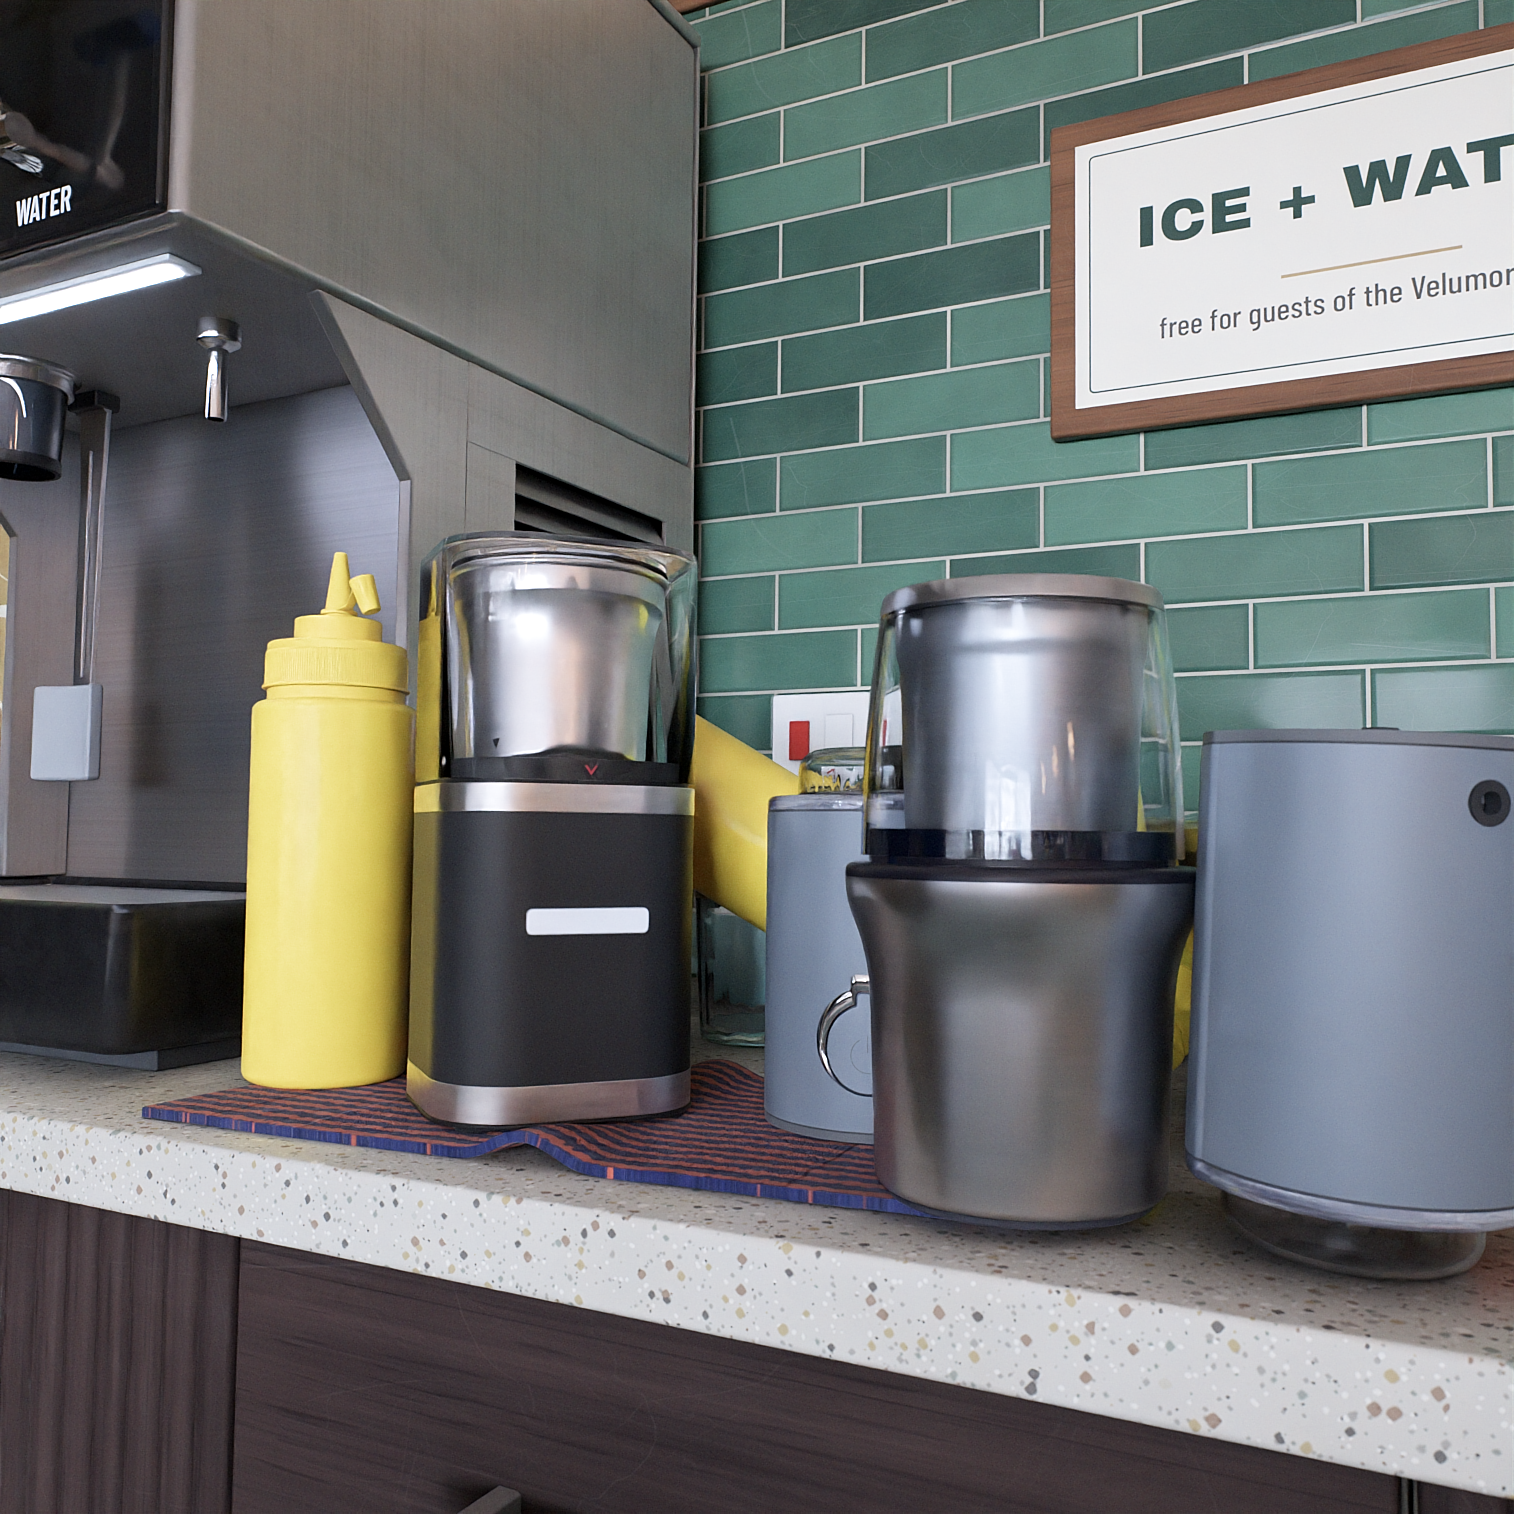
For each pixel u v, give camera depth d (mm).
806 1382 421
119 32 697
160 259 718
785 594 1127
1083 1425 381
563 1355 463
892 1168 426
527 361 930
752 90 1169
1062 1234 414
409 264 827
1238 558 962
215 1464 536
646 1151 498
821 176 1134
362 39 794
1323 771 365
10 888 956
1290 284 942
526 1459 467
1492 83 890
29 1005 669
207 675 972
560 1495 460
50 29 724
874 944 431
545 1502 463
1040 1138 398
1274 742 376
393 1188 473
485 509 888
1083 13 1037
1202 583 973
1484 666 887
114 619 1021
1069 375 1011
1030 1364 367
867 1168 476
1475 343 886
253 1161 504
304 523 936
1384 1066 355
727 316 1168
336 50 775
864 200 1114
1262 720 949
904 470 1084
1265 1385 340
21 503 1003
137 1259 562
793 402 1134
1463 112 897
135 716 1004
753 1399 429
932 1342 380
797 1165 478
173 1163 524
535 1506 464
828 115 1134
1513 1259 395
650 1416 446
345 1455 504
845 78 1128
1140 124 997
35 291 766
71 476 1039
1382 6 938
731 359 1164
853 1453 412
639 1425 447
